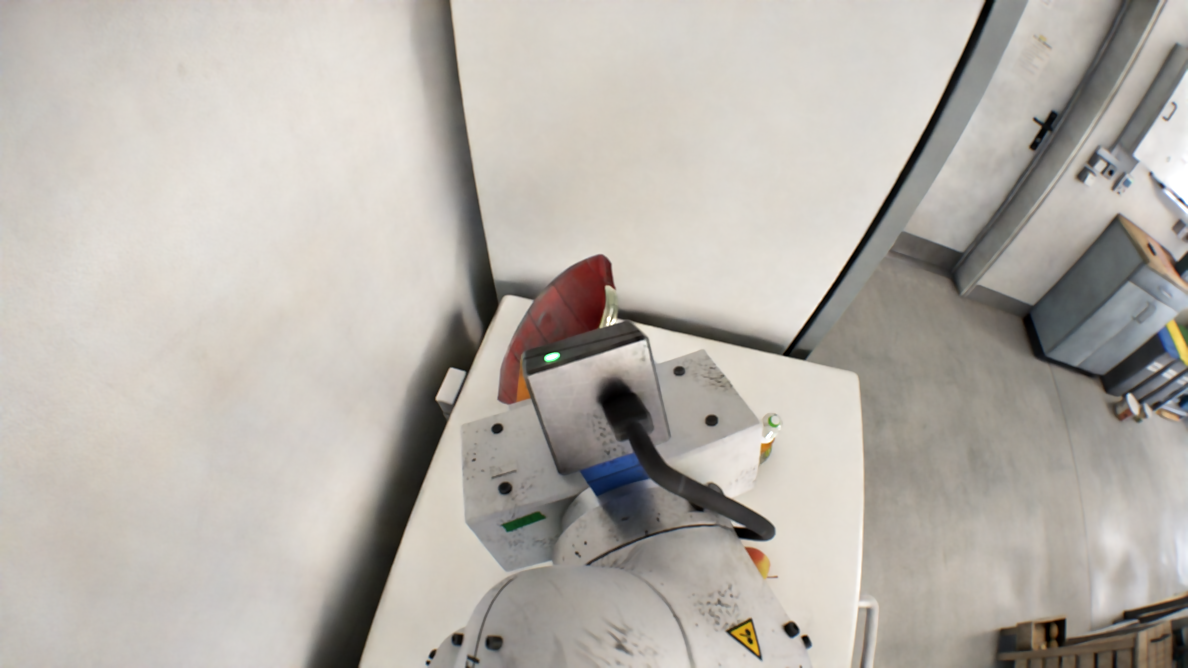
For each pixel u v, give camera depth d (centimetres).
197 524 24.6
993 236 169.5
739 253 57.9
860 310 184.1
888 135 38.3
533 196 58.6
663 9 35.2
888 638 102.3
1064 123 114.0
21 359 10.3
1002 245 161.7
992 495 130.0
